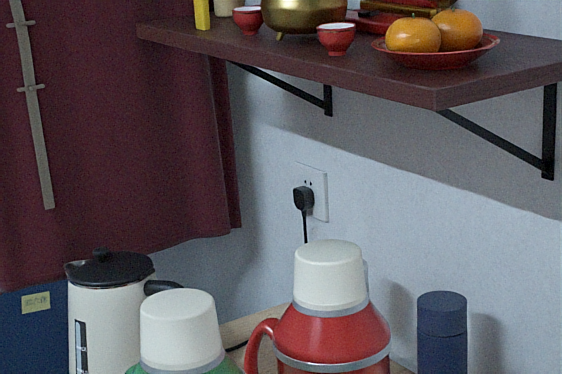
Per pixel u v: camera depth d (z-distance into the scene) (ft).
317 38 4.118
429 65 3.378
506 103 4.131
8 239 5.125
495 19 4.076
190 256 6.961
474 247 4.495
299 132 5.466
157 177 5.480
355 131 5.040
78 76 5.108
